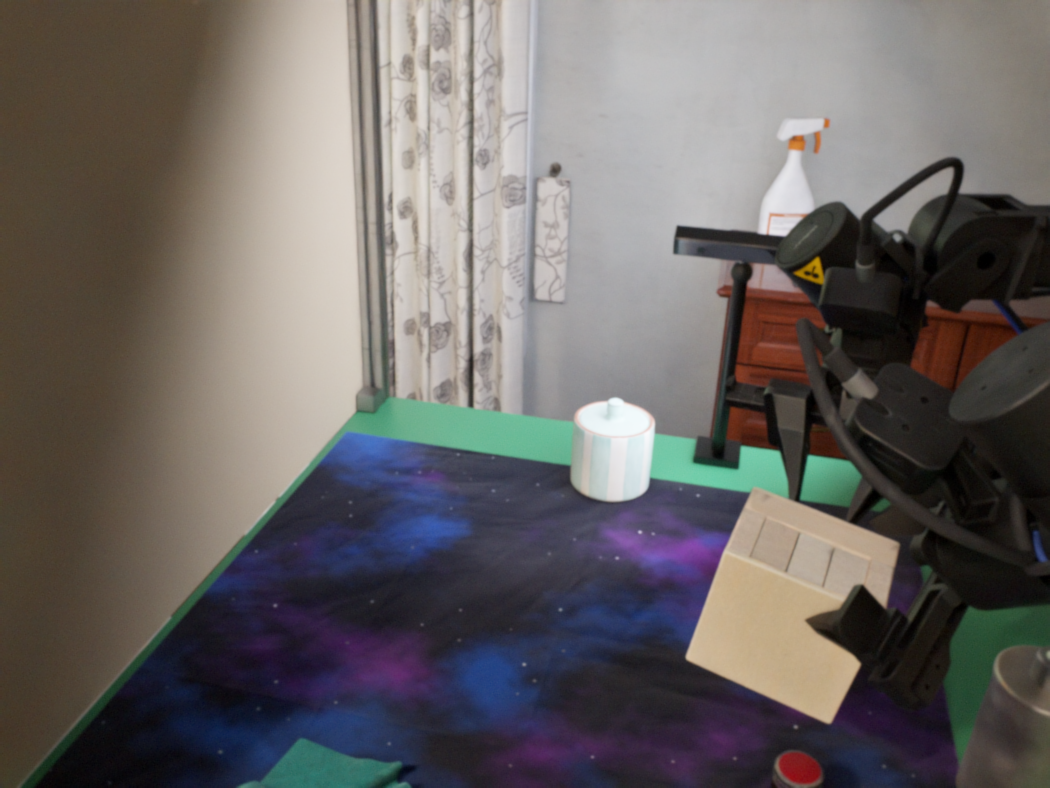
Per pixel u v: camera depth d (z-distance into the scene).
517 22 1.966
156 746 0.816
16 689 0.757
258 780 0.788
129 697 0.866
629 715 0.867
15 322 0.705
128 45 0.787
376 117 1.246
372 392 1.380
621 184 2.189
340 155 1.218
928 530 0.462
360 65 1.210
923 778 0.809
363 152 1.258
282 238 1.097
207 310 0.962
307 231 1.157
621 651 0.943
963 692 0.905
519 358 2.303
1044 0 1.849
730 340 1.217
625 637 0.962
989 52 1.909
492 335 2.289
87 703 0.851
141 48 0.804
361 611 0.986
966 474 0.441
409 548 1.087
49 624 0.787
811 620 0.531
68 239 0.749
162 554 0.940
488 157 2.098
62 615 0.802
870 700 0.891
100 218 0.783
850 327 0.631
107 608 0.863
